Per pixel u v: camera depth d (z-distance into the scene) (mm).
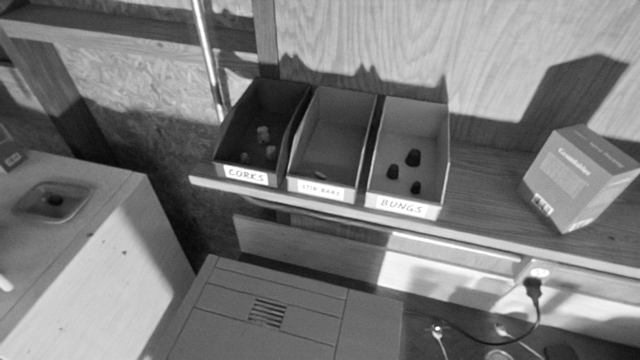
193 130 919
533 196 512
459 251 849
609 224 500
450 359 892
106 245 741
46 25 687
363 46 552
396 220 504
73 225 719
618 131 543
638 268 451
